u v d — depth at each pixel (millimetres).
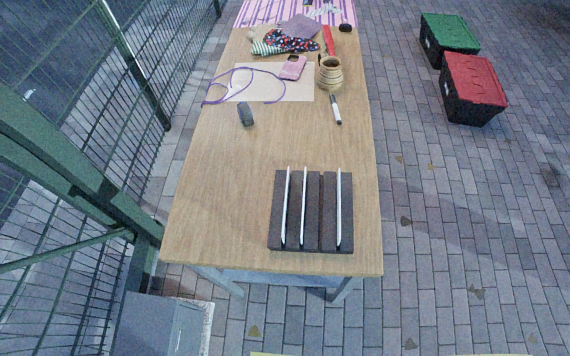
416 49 2494
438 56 2181
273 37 1127
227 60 1117
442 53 2126
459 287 1440
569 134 1917
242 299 1498
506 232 1569
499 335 1289
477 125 1966
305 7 1316
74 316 1462
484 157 1850
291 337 1388
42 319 1456
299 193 761
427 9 2912
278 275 1239
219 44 2675
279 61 1089
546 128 1959
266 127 919
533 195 1677
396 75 2301
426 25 2268
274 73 1050
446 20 2269
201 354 1307
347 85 999
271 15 1289
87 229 1750
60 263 1633
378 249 704
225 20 2929
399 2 3001
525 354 1234
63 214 1820
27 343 1393
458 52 2093
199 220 772
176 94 2336
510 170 1785
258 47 1095
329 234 701
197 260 717
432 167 1831
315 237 700
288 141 885
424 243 1585
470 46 2058
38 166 859
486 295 1400
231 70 1069
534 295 1369
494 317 1337
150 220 1330
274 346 1369
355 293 1479
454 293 1427
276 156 860
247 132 913
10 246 1712
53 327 1431
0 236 1757
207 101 990
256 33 1151
